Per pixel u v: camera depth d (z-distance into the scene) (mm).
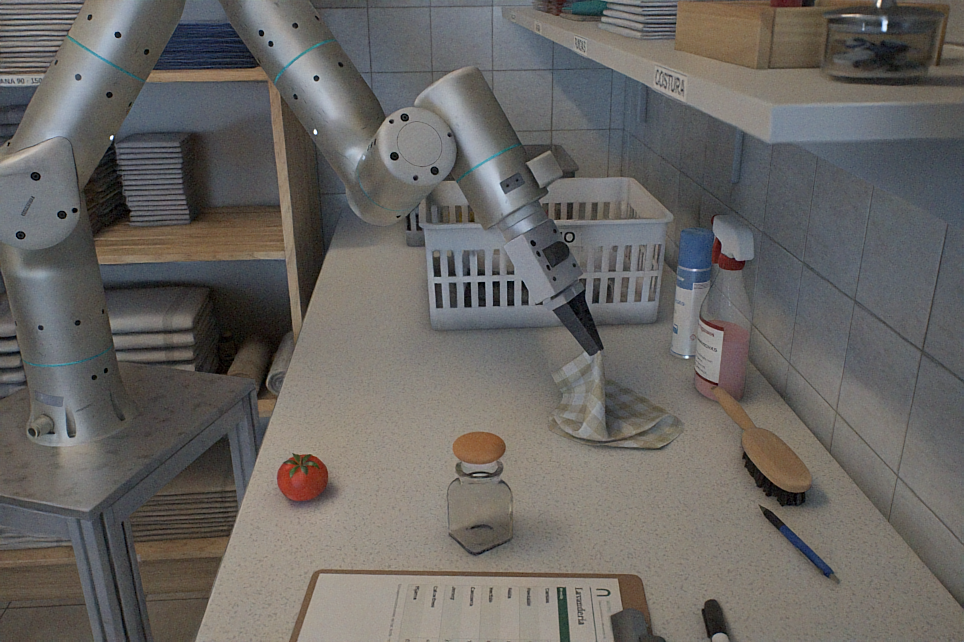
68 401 1237
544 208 1903
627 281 1677
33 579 2129
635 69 785
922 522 913
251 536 927
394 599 824
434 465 1058
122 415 1299
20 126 1076
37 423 1223
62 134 1068
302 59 1106
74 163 1087
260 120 2141
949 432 860
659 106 1883
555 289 1082
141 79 1103
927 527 904
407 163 1027
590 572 865
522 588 837
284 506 979
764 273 1322
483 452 858
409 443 1109
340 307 1570
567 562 880
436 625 790
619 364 1328
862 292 1024
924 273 894
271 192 2210
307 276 1995
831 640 774
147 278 2274
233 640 781
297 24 1106
